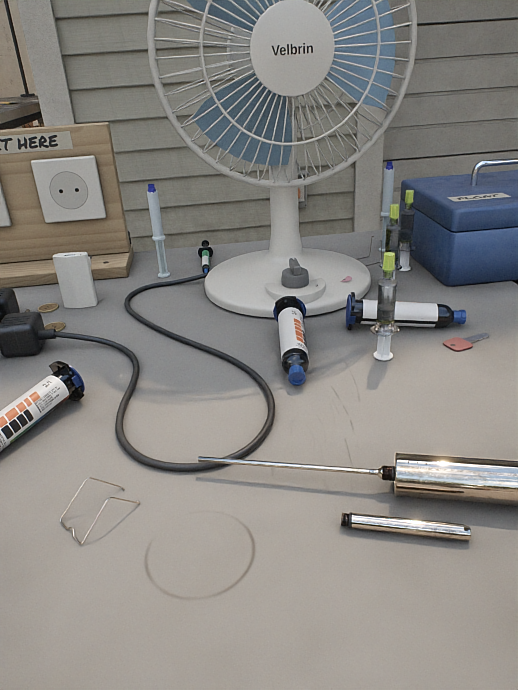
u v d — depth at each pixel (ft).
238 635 0.914
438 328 1.854
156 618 0.951
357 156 1.940
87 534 1.105
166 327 1.985
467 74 7.658
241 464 1.235
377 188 7.406
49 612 0.973
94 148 2.370
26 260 2.564
